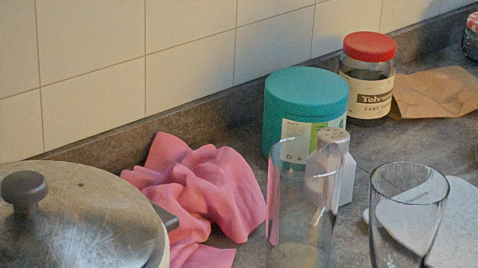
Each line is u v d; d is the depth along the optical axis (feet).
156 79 4.092
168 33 4.031
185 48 4.131
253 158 4.275
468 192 4.011
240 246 3.707
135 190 2.983
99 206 2.812
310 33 4.639
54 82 3.741
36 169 2.998
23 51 3.588
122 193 2.932
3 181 2.703
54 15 3.614
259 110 4.569
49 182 2.881
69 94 3.814
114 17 3.807
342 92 4.133
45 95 3.738
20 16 3.517
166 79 4.131
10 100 3.638
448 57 5.302
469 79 4.942
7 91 3.613
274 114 4.123
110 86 3.938
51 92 3.751
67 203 2.787
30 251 2.603
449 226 3.790
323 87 4.163
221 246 3.701
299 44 4.618
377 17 4.939
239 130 4.485
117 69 3.926
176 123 4.233
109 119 4.008
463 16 5.406
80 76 3.814
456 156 4.378
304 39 4.628
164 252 2.802
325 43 4.745
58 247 2.628
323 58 4.749
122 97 4.006
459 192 4.008
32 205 2.726
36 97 3.713
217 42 4.245
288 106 4.051
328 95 4.101
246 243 3.726
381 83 4.437
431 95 4.883
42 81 3.701
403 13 5.074
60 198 2.806
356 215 3.928
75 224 2.706
